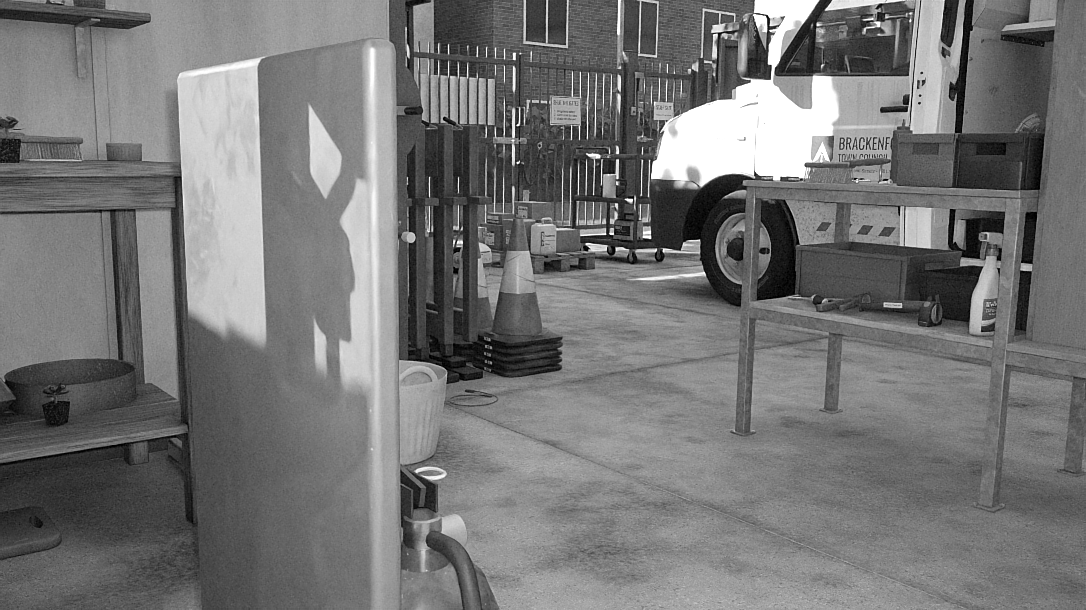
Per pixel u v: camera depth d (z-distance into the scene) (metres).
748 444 3.042
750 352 3.108
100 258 2.724
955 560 2.183
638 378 3.923
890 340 2.687
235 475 1.048
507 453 2.919
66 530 2.287
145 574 2.056
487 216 7.840
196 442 1.145
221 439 1.074
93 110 2.661
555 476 2.716
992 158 2.424
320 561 0.887
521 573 2.085
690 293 6.369
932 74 3.971
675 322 5.253
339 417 0.828
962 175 2.489
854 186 2.724
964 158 2.480
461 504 2.490
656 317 5.407
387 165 0.758
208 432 1.107
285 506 0.942
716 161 5.783
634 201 7.868
